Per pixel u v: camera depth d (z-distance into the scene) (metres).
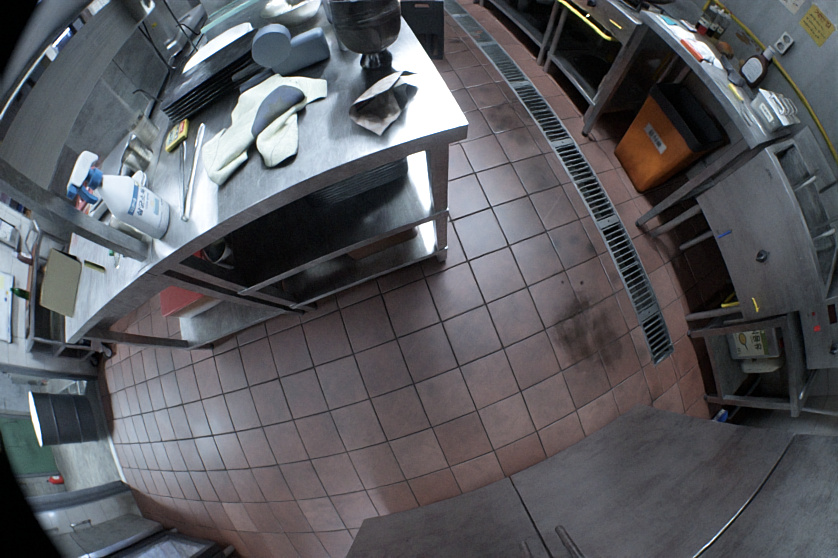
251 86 0.429
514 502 0.705
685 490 0.383
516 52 1.673
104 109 0.263
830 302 0.377
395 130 0.418
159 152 0.412
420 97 0.440
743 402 0.796
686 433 0.589
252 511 0.849
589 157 1.436
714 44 0.693
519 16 1.588
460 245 1.268
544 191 1.361
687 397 1.097
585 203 1.353
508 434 1.059
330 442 1.013
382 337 1.150
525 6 1.542
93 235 0.200
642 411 0.888
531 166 1.396
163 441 0.876
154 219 0.322
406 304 1.191
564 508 0.575
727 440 0.429
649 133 1.117
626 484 0.544
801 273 0.472
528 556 0.389
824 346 0.396
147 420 0.890
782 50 0.417
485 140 1.428
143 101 0.391
